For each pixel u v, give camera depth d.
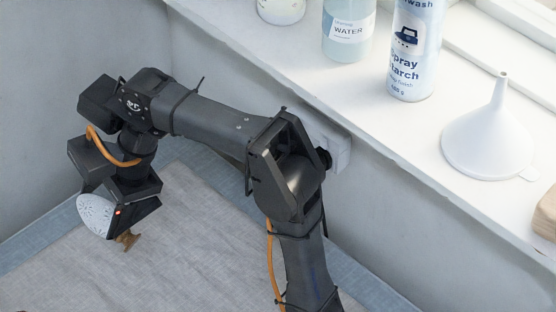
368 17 1.445
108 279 1.864
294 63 1.495
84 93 1.613
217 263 1.890
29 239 1.920
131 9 1.952
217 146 1.495
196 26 1.980
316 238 1.556
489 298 1.764
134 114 1.574
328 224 2.010
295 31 1.540
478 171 1.354
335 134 1.801
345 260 1.899
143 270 1.878
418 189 1.748
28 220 2.065
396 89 1.441
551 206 1.275
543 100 1.440
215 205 1.976
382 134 1.408
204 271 1.878
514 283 1.695
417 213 1.785
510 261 1.673
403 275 1.915
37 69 1.861
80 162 1.586
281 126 1.459
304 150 1.504
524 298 1.696
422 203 1.760
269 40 1.526
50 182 2.051
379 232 1.898
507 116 1.345
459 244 1.746
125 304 1.830
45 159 2.005
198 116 1.493
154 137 1.600
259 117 1.476
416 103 1.447
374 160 1.795
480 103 1.448
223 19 1.555
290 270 1.585
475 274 1.757
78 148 1.595
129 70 2.041
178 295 1.844
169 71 2.132
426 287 1.882
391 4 1.559
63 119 1.980
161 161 2.049
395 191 1.798
